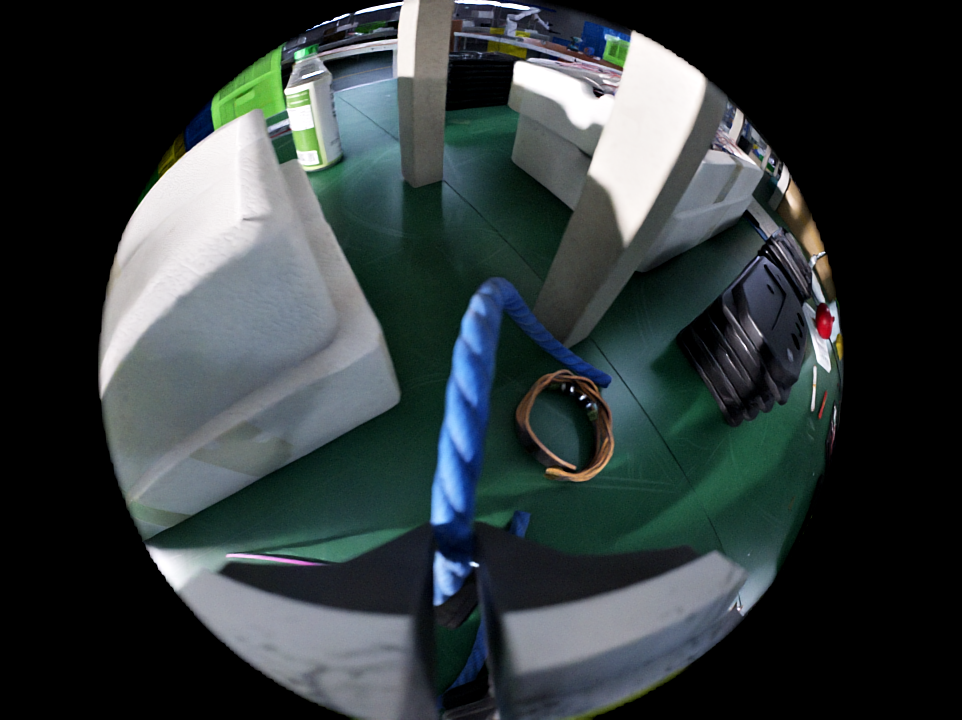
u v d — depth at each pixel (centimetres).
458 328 26.0
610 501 20.9
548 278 21.6
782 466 22.3
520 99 27.3
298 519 18.5
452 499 7.6
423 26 14.9
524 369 24.9
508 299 14.3
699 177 18.1
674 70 5.4
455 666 14.7
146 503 10.3
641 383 25.3
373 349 15.0
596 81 28.1
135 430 7.8
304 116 26.6
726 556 18.4
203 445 11.7
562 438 22.8
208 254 7.4
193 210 16.2
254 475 18.0
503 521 19.9
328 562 14.9
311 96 24.3
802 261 29.3
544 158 32.9
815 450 23.3
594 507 20.6
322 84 23.8
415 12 12.5
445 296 27.2
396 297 26.8
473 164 37.3
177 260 13.8
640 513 20.5
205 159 15.2
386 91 53.5
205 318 8.1
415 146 28.7
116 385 5.6
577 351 26.0
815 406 26.6
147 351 6.6
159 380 7.9
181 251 14.2
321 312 12.4
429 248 29.6
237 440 13.3
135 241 13.5
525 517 19.1
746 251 38.8
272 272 8.8
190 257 7.3
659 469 22.1
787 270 26.9
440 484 7.9
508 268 29.2
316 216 19.9
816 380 29.0
